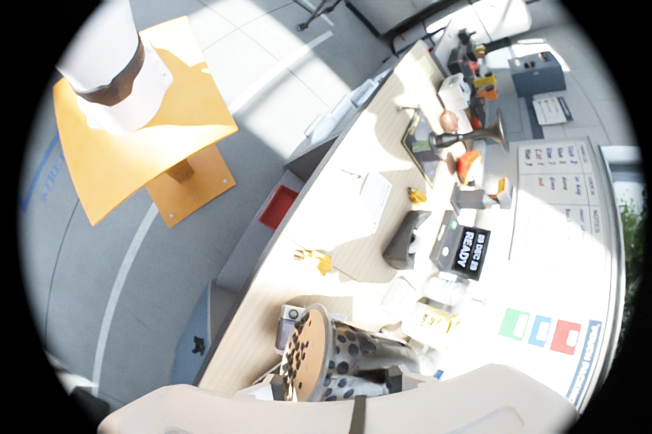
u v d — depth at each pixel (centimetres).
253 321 29.5
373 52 156.5
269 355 31.1
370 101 41.4
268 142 111.7
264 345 30.6
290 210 34.8
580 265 27.8
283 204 102.9
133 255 72.1
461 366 41.7
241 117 101.1
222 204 99.8
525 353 30.1
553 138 48.6
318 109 128.5
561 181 41.4
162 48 21.6
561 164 42.8
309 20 101.6
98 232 59.5
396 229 47.6
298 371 12.2
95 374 44.5
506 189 45.8
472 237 58.2
